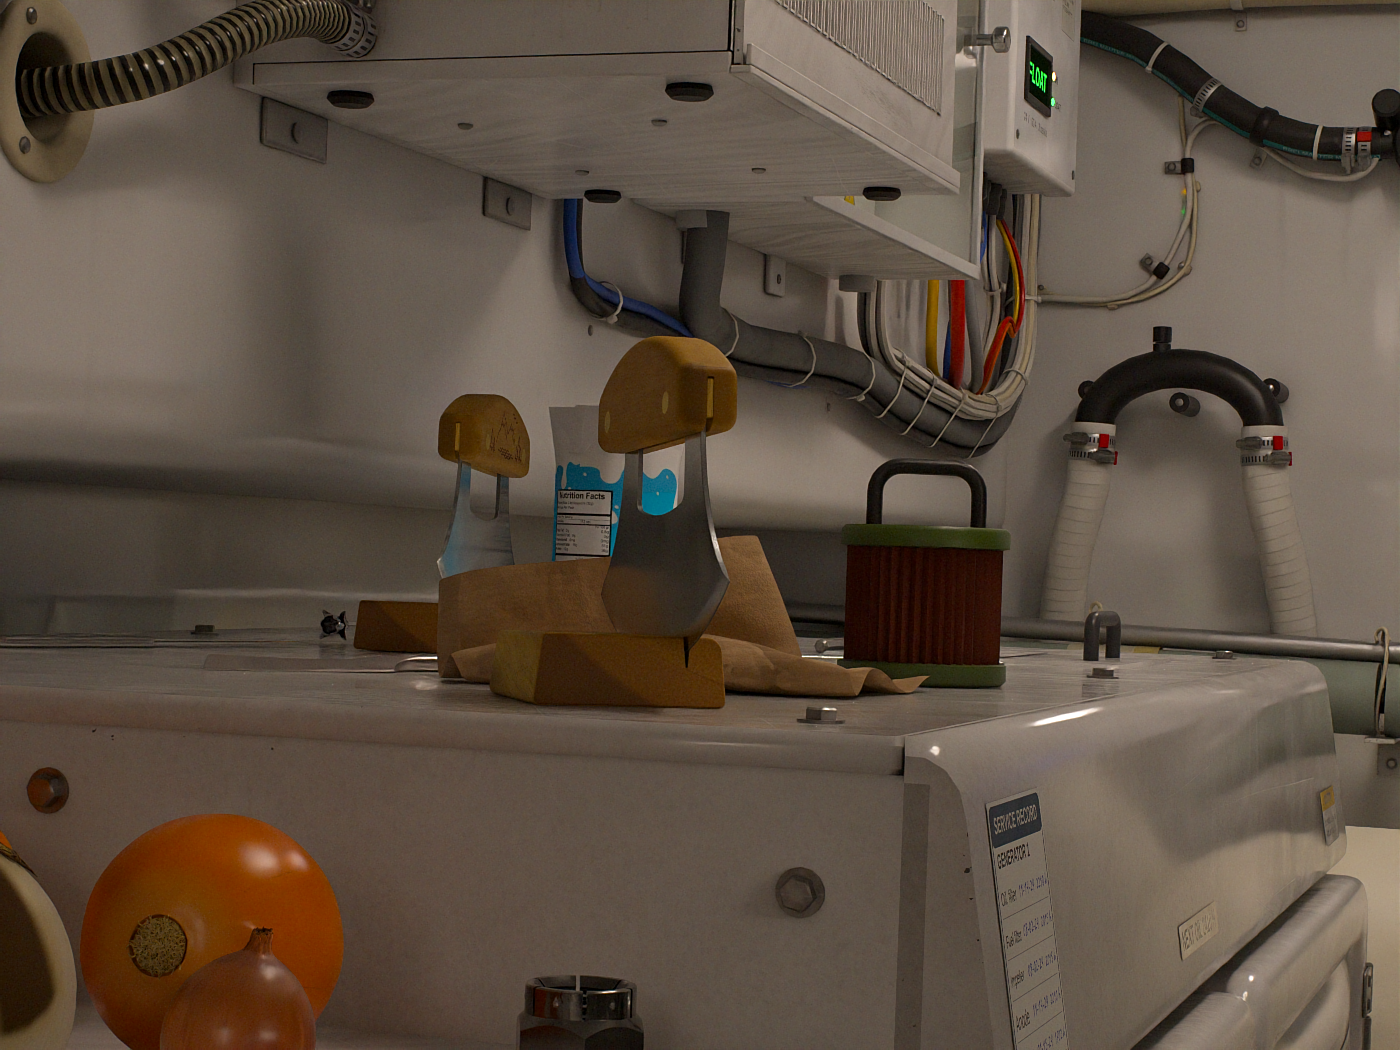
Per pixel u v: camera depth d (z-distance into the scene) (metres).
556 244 1.766
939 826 0.840
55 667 1.092
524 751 0.886
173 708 0.927
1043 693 1.184
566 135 1.479
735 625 1.139
